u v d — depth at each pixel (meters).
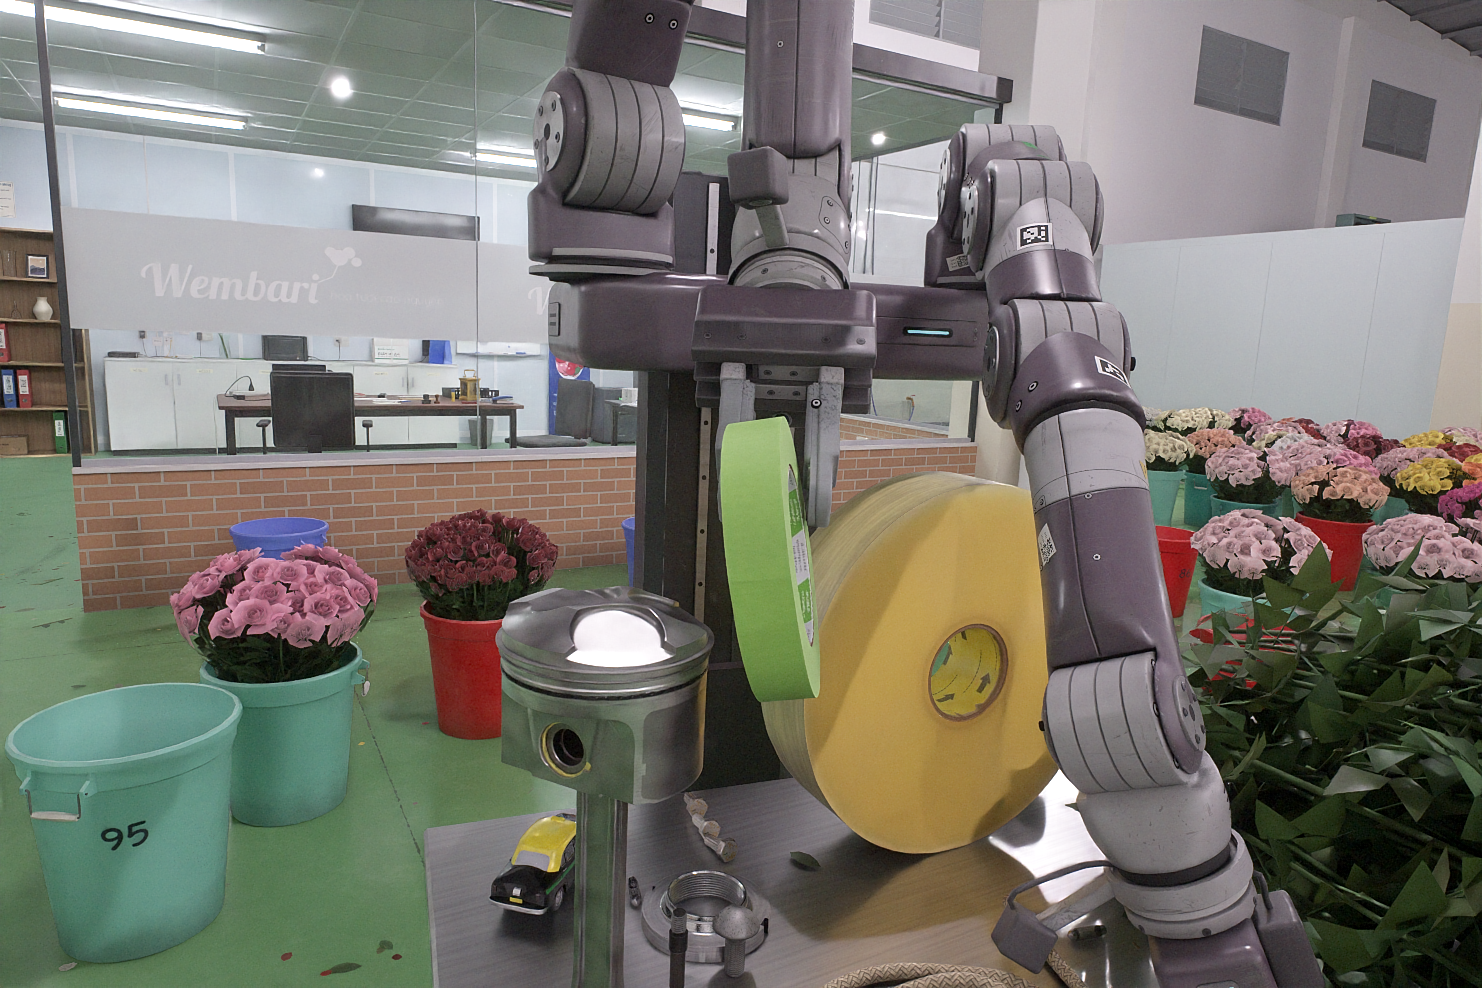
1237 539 3.397
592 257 0.733
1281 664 0.707
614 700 0.378
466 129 7.370
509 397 6.227
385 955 1.881
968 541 0.733
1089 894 0.480
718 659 1.057
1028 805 0.866
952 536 0.725
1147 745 0.439
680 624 0.405
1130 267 13.251
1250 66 15.481
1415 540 3.522
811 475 0.439
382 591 4.408
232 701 2.016
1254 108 15.719
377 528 4.444
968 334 0.806
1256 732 0.801
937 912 0.698
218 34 4.993
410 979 1.815
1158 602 0.483
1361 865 0.691
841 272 0.517
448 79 5.882
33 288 7.965
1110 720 0.449
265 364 8.558
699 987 0.607
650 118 0.726
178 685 2.076
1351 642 0.833
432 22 4.778
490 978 0.607
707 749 1.067
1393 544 3.572
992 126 0.853
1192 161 15.003
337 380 5.187
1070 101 5.888
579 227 0.754
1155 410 9.833
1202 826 0.443
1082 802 0.480
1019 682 0.786
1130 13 13.775
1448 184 18.933
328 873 2.151
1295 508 5.860
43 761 1.698
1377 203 17.796
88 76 6.182
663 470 0.999
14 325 7.945
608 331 0.734
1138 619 0.473
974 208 0.724
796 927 0.673
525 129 7.279
